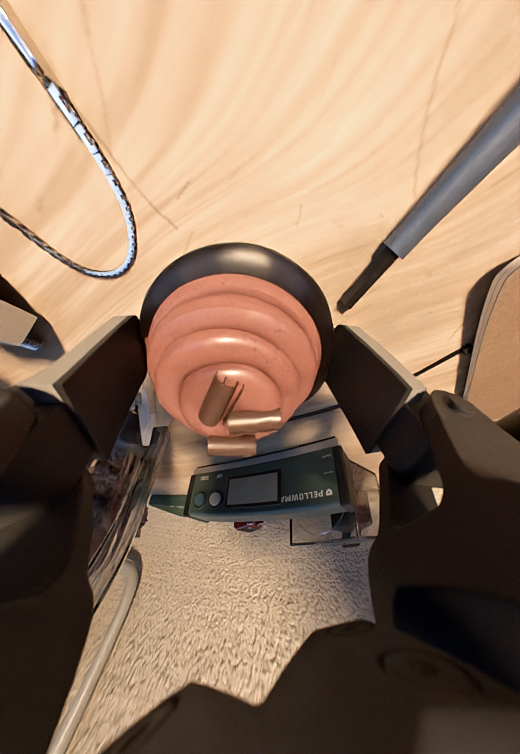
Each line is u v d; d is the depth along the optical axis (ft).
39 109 0.170
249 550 1.317
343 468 0.456
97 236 0.220
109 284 0.266
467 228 0.201
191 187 0.187
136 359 0.190
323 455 0.509
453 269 0.229
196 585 1.258
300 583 1.049
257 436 0.181
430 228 0.173
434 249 0.215
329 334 0.197
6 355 0.378
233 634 1.024
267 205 0.200
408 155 0.167
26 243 0.231
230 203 0.199
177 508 1.317
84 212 0.204
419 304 0.270
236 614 1.067
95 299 0.283
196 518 0.618
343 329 0.206
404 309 0.279
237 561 1.285
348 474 0.469
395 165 0.170
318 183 0.181
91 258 0.238
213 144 0.165
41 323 0.315
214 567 1.306
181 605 1.214
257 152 0.167
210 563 1.338
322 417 0.478
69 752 1.146
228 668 0.973
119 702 1.126
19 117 0.175
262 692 0.898
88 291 0.273
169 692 1.040
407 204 0.188
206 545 1.458
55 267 0.247
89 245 0.227
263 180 0.182
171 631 1.159
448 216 0.194
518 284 0.219
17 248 0.237
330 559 1.079
